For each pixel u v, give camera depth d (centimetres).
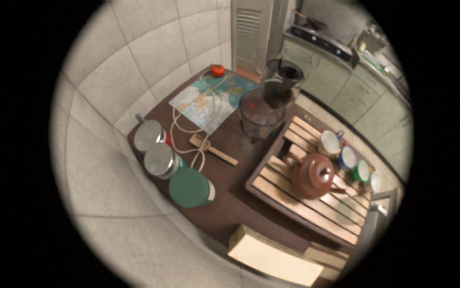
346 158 25.2
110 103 28.3
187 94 45.1
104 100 25.8
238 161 33.1
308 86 130.6
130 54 25.7
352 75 79.1
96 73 19.2
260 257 13.4
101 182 10.7
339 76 91.9
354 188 22.2
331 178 18.0
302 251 19.7
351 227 16.7
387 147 78.6
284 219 25.1
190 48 43.8
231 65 74.2
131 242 7.4
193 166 32.5
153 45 30.4
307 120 32.8
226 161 33.1
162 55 36.0
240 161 33.1
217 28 46.3
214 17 40.3
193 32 39.1
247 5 89.3
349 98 97.5
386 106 62.2
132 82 32.2
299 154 28.1
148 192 23.5
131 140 36.2
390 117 62.4
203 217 26.1
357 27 61.1
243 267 17.5
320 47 89.2
